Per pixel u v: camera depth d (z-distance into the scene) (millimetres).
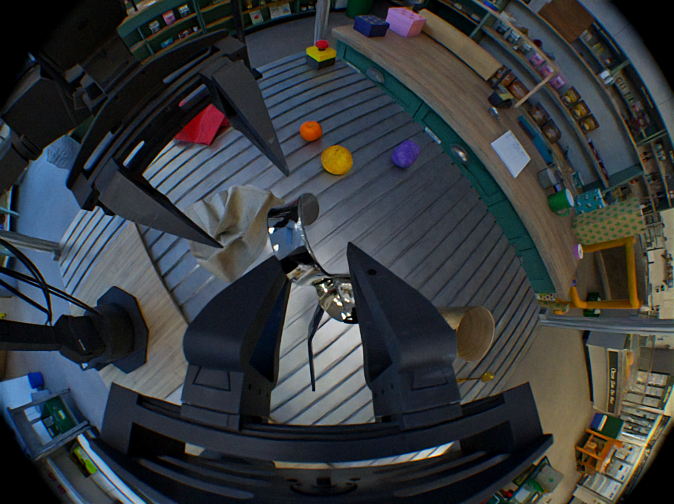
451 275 473
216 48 82
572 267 572
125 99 60
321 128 430
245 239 383
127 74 52
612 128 641
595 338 1475
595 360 1470
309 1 1518
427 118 674
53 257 266
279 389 373
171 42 1007
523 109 1205
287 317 396
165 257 370
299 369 387
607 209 417
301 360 388
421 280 446
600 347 1325
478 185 698
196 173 403
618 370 1013
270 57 1509
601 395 1366
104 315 251
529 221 553
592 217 492
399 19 530
